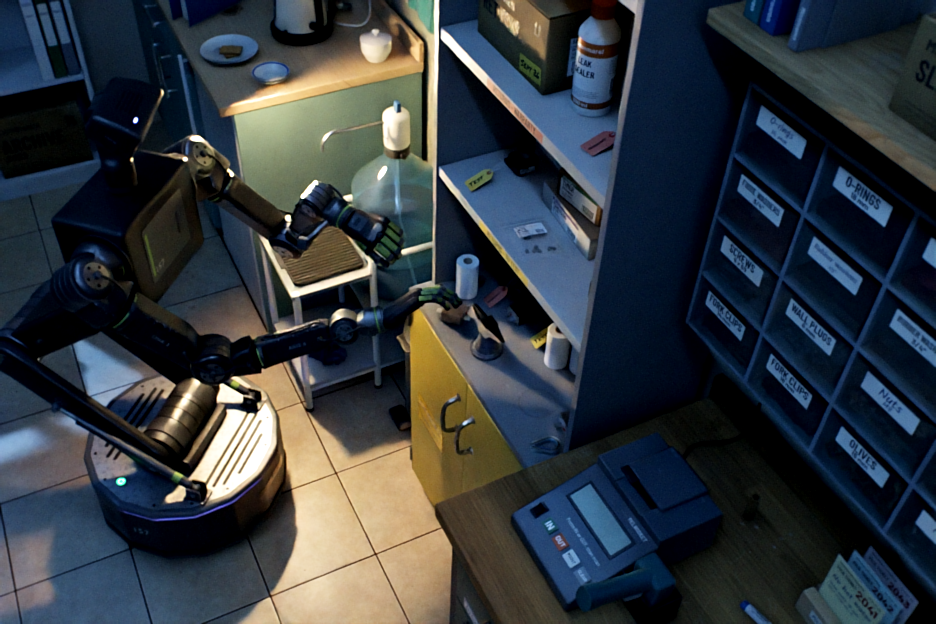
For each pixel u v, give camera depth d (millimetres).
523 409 2029
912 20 1202
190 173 2127
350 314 2086
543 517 1642
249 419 2650
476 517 1693
